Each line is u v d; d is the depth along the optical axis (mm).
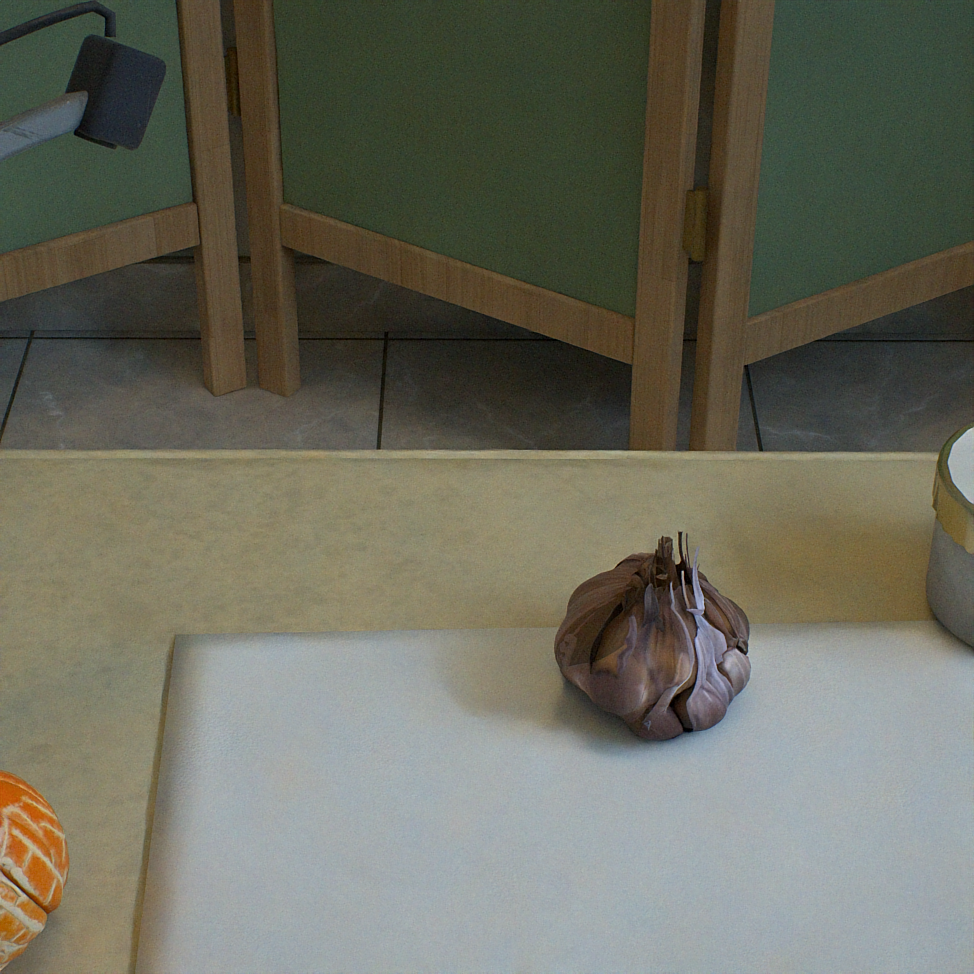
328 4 1765
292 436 1972
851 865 601
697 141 1999
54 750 640
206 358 2005
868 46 1668
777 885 595
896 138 1737
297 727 646
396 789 625
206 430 1979
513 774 630
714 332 1729
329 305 2094
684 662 625
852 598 697
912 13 1675
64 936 583
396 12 1731
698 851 606
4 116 1769
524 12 1662
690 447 1812
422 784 627
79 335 2107
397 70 1760
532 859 603
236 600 696
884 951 577
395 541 720
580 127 1687
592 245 1739
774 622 687
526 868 600
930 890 594
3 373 2054
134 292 2087
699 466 756
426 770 631
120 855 607
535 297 1792
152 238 1896
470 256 1817
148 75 581
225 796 623
